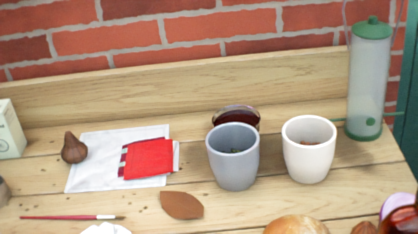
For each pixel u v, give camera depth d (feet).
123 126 3.135
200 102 3.127
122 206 2.525
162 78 3.019
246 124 2.521
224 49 3.013
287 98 3.115
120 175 2.712
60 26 2.902
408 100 3.485
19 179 2.802
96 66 3.073
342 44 2.994
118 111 3.162
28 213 2.551
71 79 3.014
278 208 2.386
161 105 3.138
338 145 2.728
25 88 3.048
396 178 2.448
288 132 2.523
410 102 3.493
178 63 2.996
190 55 3.035
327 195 2.416
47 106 3.133
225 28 2.928
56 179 2.766
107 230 2.280
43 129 3.217
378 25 2.384
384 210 2.077
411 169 3.892
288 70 2.992
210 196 2.514
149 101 3.119
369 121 2.626
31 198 2.651
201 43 2.987
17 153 2.963
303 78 3.027
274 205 2.407
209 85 3.052
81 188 2.672
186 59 3.052
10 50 2.991
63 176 2.782
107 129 3.128
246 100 3.121
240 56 2.978
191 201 2.490
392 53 3.030
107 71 3.022
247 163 2.384
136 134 3.040
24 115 3.173
